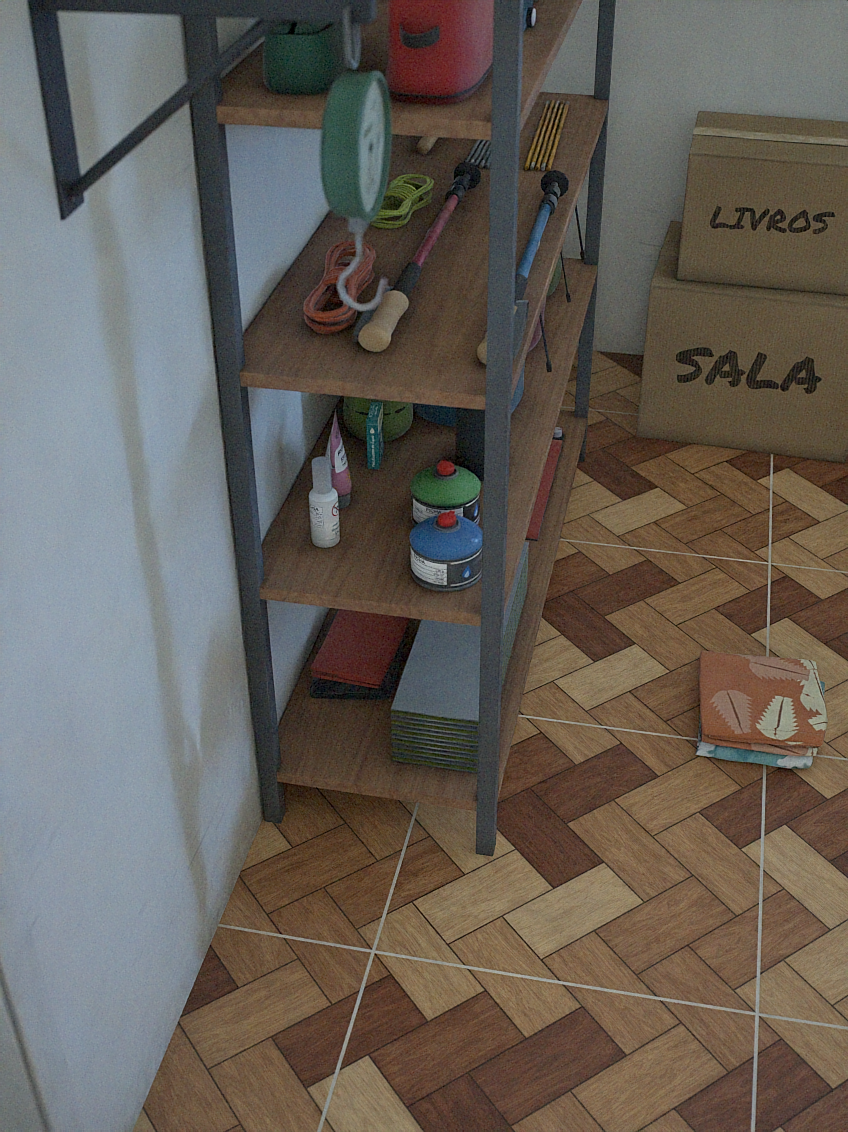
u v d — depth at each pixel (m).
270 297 2.079
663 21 3.270
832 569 2.976
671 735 2.562
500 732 2.397
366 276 2.109
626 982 2.118
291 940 2.188
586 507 3.176
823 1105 1.941
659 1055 2.012
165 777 1.891
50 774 1.523
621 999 2.093
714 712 2.523
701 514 3.149
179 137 1.670
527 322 2.005
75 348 1.460
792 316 3.145
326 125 1.246
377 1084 1.978
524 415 2.511
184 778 1.970
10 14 1.241
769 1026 2.050
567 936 2.190
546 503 2.963
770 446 3.346
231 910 2.238
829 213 3.046
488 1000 2.094
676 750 2.530
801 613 2.853
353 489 2.317
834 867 2.299
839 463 3.322
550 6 2.048
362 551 2.173
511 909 2.236
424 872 2.300
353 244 2.151
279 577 2.120
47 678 1.488
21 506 1.382
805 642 2.777
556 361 2.678
